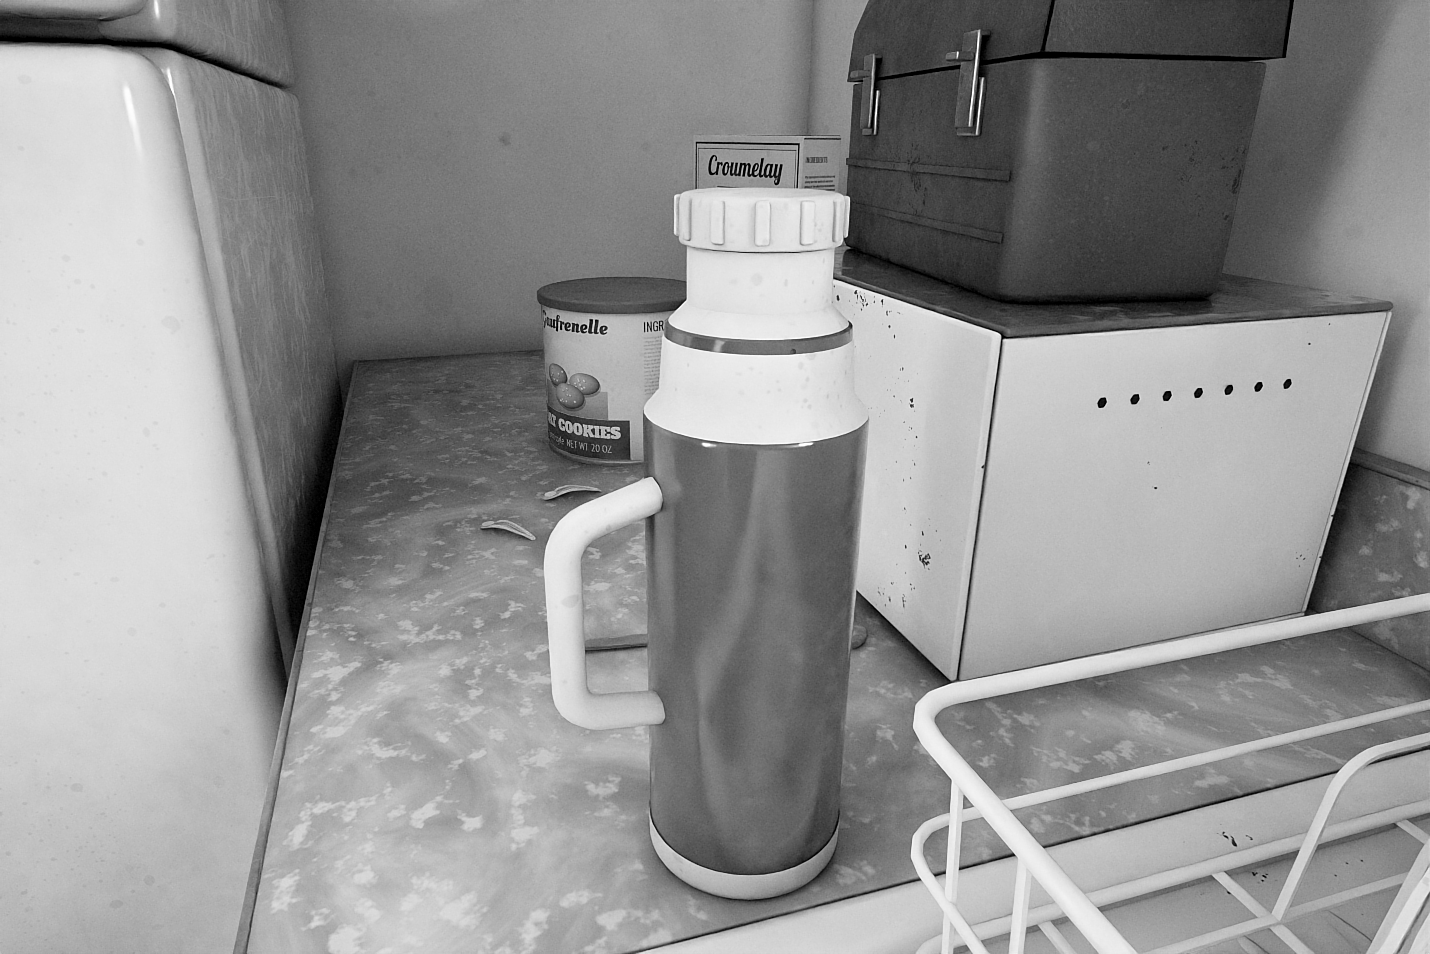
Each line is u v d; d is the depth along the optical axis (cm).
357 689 48.2
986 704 47.3
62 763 52.2
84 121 41.8
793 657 31.0
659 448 29.8
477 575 60.7
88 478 47.3
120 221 43.7
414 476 78.1
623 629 54.2
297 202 90.3
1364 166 52.7
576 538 29.3
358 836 38.2
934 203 52.6
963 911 34.0
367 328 116.6
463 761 42.8
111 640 50.6
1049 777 42.0
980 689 27.7
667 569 31.1
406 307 117.2
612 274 123.7
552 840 38.0
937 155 51.8
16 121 41.1
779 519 28.8
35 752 51.5
